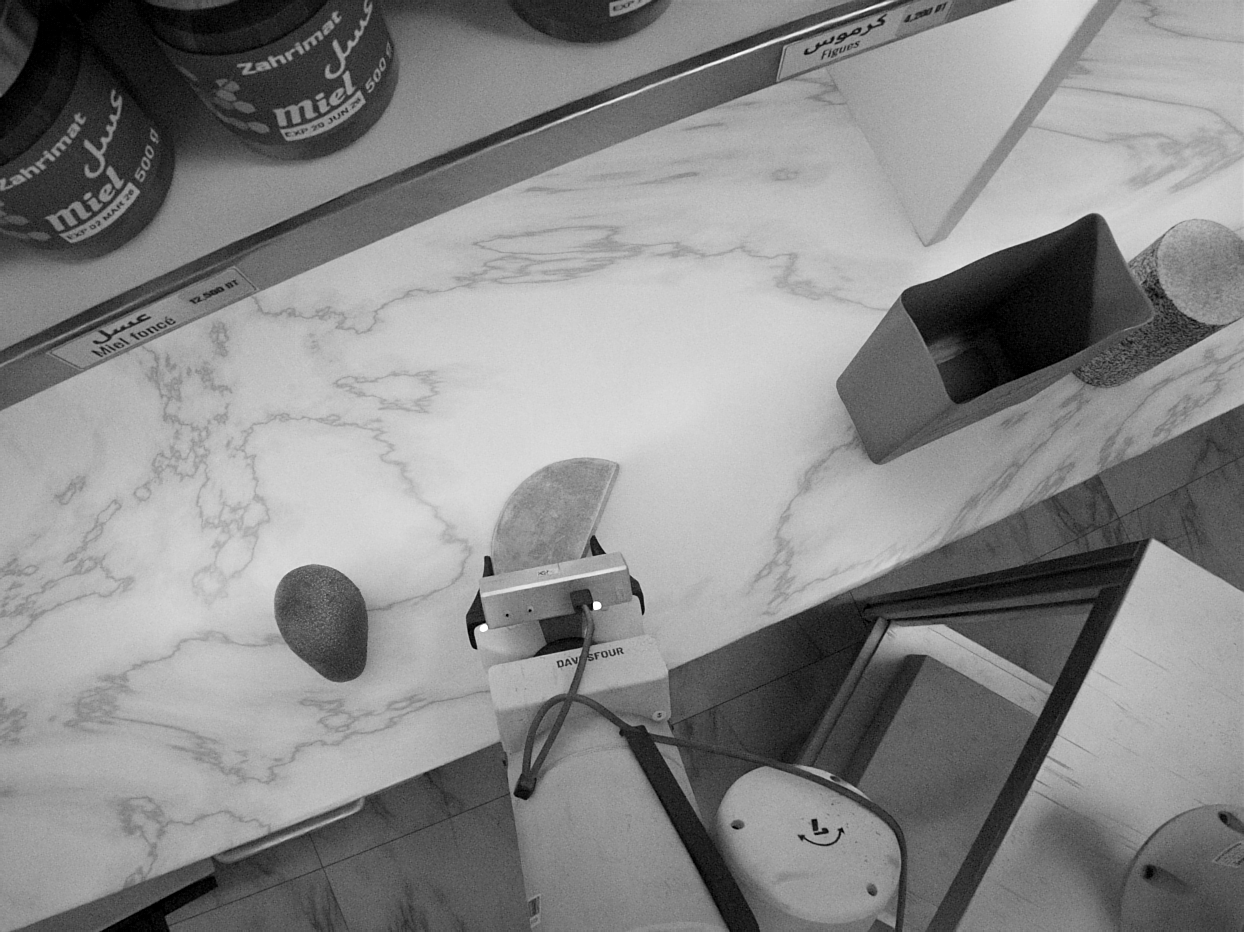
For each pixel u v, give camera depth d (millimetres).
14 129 283
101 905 1181
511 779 521
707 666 1594
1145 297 551
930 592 1239
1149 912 618
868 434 716
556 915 429
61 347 361
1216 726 664
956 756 1317
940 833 1299
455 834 1553
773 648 1596
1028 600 897
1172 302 588
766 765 504
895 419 644
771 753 1566
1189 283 589
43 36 289
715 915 422
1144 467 1635
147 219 360
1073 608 835
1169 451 1639
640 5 353
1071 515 1623
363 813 1562
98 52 308
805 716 1575
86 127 304
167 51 300
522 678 518
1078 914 643
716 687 1587
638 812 459
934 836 1299
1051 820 656
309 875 1545
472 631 642
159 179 356
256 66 300
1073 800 658
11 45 263
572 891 431
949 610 1143
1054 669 1578
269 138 345
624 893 420
